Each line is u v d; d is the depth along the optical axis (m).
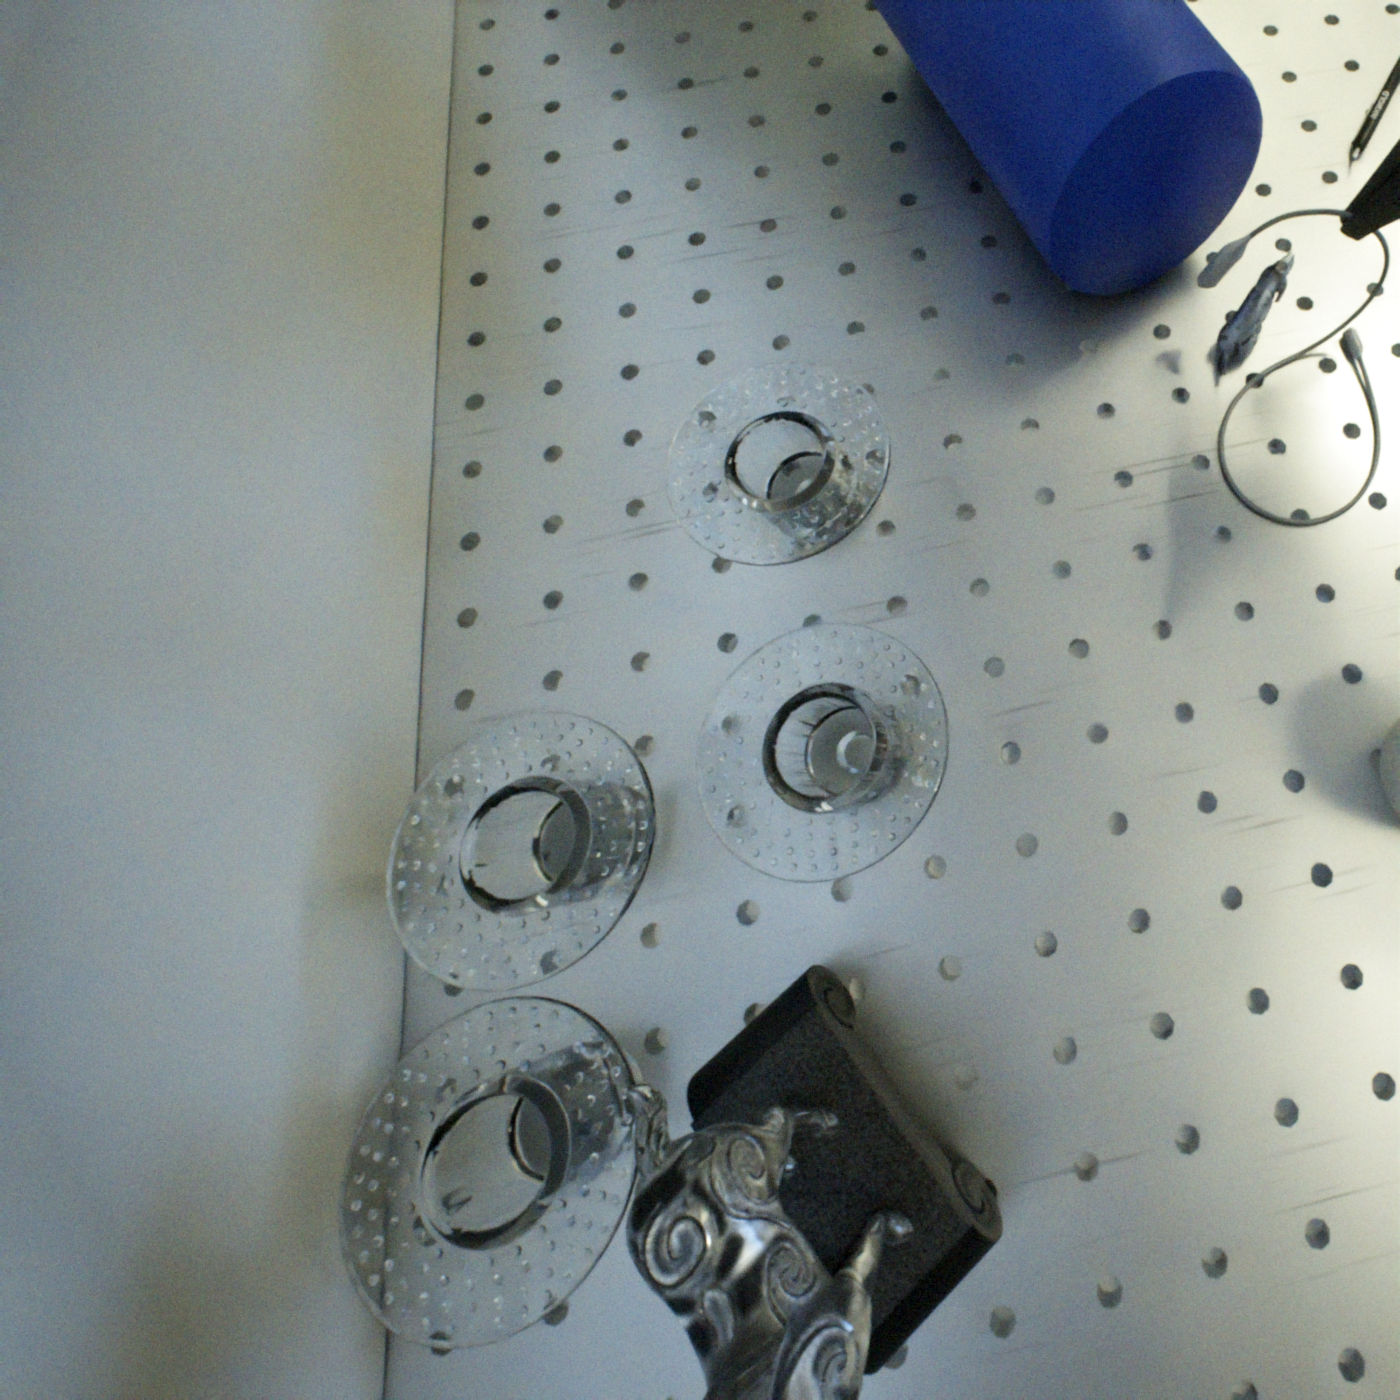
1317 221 0.519
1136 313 0.497
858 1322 0.249
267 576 0.354
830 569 0.444
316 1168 0.322
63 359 0.296
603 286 0.506
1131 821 0.400
